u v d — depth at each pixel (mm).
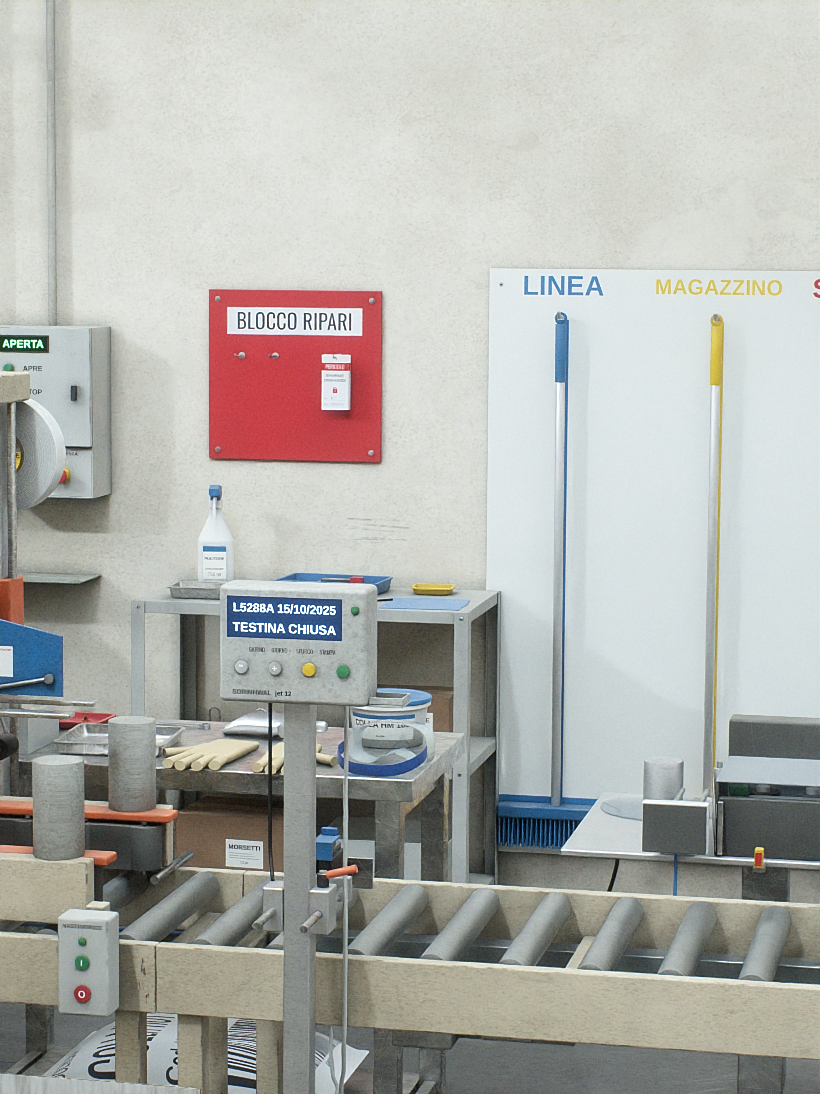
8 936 4121
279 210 6887
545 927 4204
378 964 3996
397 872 4709
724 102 6613
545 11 6684
